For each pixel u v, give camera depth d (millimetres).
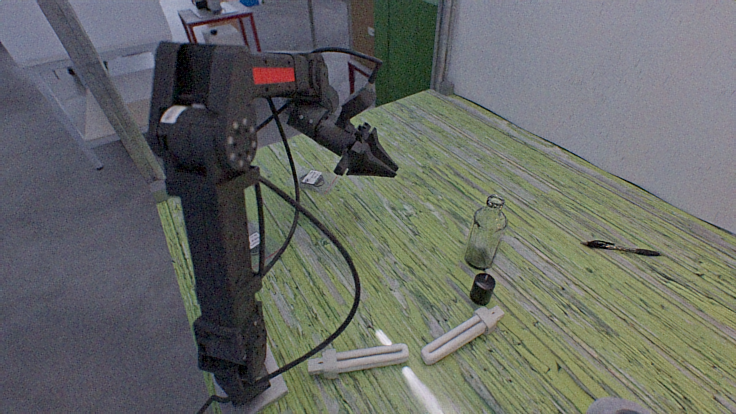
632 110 751
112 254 1870
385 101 1975
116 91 693
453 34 1093
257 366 447
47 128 2930
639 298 596
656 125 729
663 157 742
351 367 509
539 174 853
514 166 880
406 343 554
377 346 552
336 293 627
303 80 497
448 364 527
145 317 1583
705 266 638
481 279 578
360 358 514
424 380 512
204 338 423
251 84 365
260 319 457
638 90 727
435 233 724
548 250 680
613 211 750
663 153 740
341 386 510
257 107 3063
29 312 1626
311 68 515
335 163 919
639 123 751
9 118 3093
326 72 549
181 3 6062
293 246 713
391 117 1087
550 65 868
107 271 1786
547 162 887
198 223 361
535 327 565
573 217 742
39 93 3469
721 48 604
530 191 808
